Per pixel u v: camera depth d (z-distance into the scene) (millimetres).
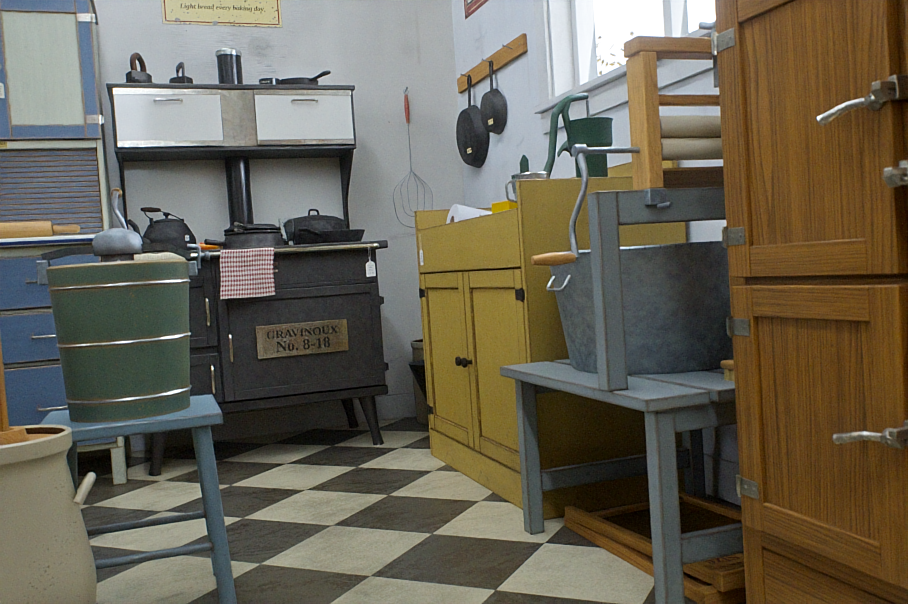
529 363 2157
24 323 2837
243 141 3386
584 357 1904
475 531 2170
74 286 1601
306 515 2420
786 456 1340
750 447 1407
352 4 3843
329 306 3219
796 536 1321
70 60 3141
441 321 2895
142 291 1626
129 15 3529
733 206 1401
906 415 1112
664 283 1766
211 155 3473
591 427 2265
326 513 2427
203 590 1880
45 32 3112
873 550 1177
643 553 1888
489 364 2503
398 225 3934
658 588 1566
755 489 1400
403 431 3596
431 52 3973
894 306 1111
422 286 3039
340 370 3238
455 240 2672
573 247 1601
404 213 3942
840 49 1174
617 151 1625
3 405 1385
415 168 3956
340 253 3242
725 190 1453
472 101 3846
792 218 1287
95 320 1603
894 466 1131
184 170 3555
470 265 2563
